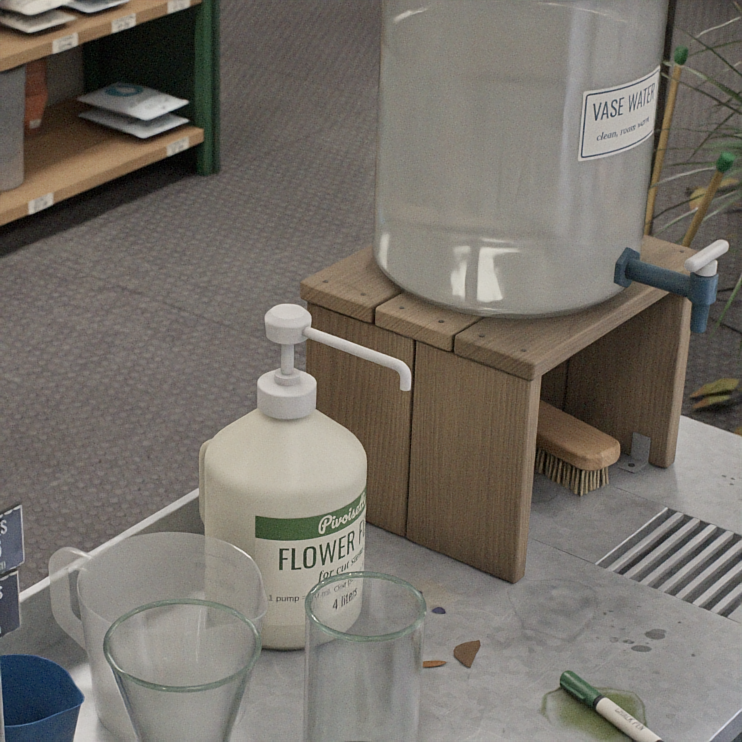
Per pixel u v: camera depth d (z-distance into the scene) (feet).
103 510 12.688
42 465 13.169
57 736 5.786
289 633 6.461
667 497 7.381
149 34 17.483
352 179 17.499
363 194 17.208
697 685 6.379
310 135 18.411
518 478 6.673
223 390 14.096
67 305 15.262
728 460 7.621
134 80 17.802
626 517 7.257
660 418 7.479
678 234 16.530
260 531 6.293
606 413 7.629
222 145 18.174
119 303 15.300
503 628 6.643
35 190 16.109
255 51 20.452
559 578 6.906
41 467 13.146
